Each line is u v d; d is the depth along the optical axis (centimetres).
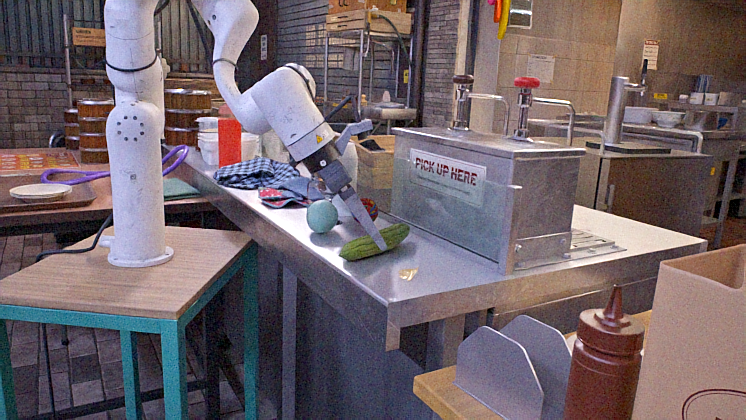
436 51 387.1
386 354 109.2
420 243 98.1
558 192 90.7
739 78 579.2
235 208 129.9
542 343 65.5
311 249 92.3
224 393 197.7
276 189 126.1
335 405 132.6
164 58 553.6
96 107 202.2
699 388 43.1
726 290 40.8
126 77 99.1
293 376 146.8
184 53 563.6
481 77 383.5
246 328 135.4
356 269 83.3
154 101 112.3
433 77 392.3
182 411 92.0
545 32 427.8
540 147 89.0
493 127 422.9
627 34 474.4
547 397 65.6
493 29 379.4
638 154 221.0
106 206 145.5
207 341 171.0
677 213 229.2
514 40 414.1
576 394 52.4
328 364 134.4
